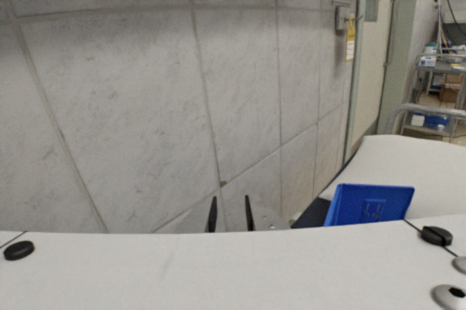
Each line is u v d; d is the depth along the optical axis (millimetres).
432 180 371
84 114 239
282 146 565
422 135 2402
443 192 347
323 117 708
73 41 213
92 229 276
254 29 393
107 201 282
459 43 3296
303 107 592
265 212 109
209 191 415
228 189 453
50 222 238
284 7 439
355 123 1555
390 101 1955
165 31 281
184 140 347
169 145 330
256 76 429
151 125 302
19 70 188
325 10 562
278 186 599
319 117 681
